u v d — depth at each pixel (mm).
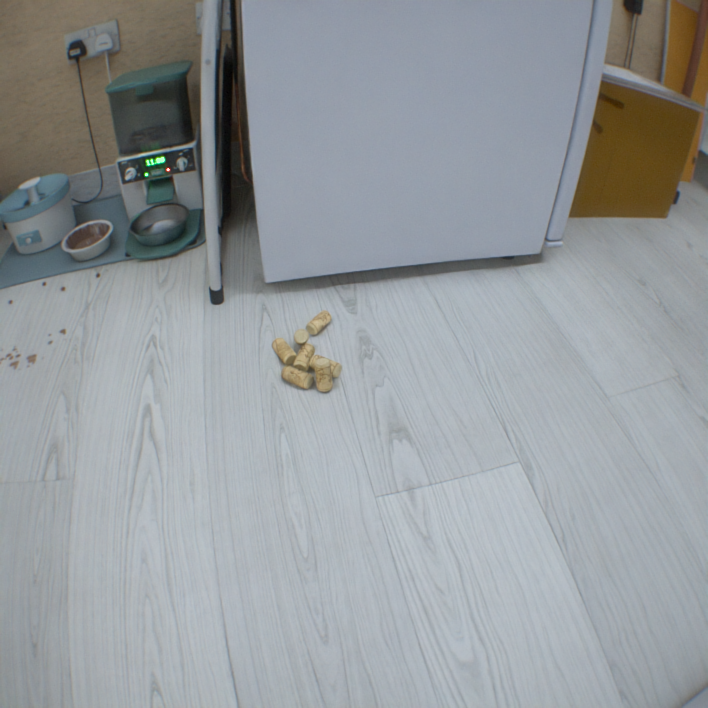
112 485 523
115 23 787
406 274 850
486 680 370
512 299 807
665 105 854
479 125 649
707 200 1309
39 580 412
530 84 609
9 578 403
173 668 368
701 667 329
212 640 397
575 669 366
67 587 414
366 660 392
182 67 825
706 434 585
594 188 1004
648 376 676
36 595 397
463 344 722
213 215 663
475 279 846
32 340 707
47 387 631
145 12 799
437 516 515
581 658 374
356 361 692
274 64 523
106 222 925
